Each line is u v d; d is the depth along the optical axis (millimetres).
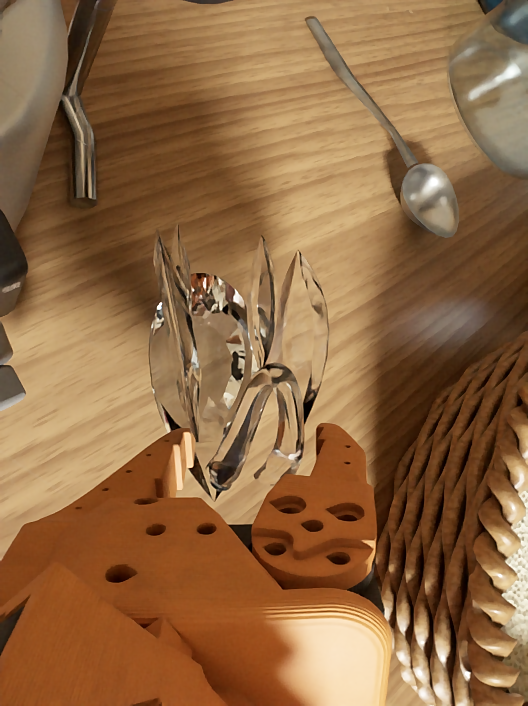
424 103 306
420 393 262
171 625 68
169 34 223
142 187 205
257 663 71
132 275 198
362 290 254
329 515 88
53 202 187
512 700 154
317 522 87
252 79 243
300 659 71
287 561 80
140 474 131
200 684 63
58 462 173
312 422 227
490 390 222
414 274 275
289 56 257
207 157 223
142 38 216
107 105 203
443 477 209
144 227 203
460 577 176
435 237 288
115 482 126
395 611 217
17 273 125
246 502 206
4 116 111
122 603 70
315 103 260
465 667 164
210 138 225
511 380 211
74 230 189
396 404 253
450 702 184
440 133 308
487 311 301
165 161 212
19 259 125
